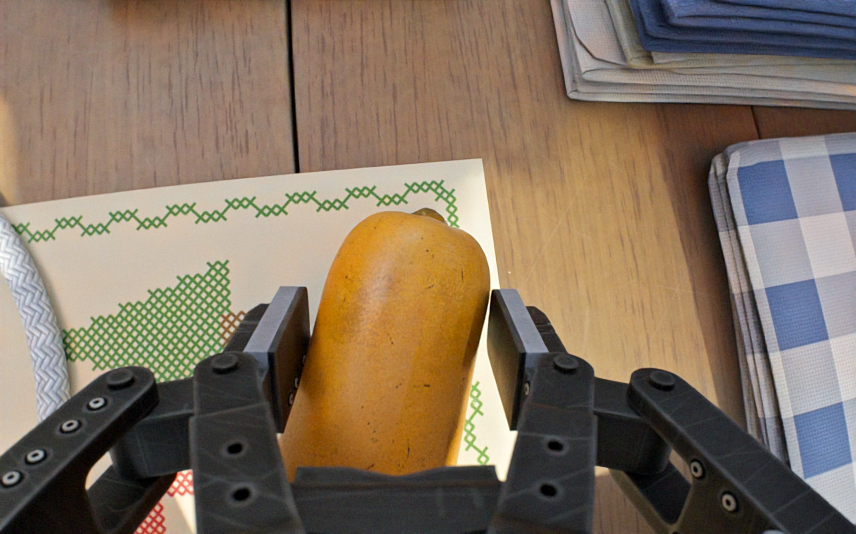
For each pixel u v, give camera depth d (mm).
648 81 174
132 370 90
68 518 67
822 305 163
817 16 138
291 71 186
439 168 179
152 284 163
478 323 136
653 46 147
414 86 184
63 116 170
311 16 185
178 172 171
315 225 172
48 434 72
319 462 113
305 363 131
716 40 143
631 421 94
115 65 175
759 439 170
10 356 154
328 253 170
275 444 68
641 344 175
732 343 179
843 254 168
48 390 144
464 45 189
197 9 182
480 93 186
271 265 168
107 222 165
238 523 55
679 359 176
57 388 146
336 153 177
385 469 114
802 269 165
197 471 62
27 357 155
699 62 167
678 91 182
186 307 163
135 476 88
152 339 160
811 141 173
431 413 121
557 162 184
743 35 144
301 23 185
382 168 177
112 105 173
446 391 125
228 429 71
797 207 169
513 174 182
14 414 151
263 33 182
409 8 190
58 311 158
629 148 188
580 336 174
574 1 175
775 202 168
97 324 159
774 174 170
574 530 57
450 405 126
